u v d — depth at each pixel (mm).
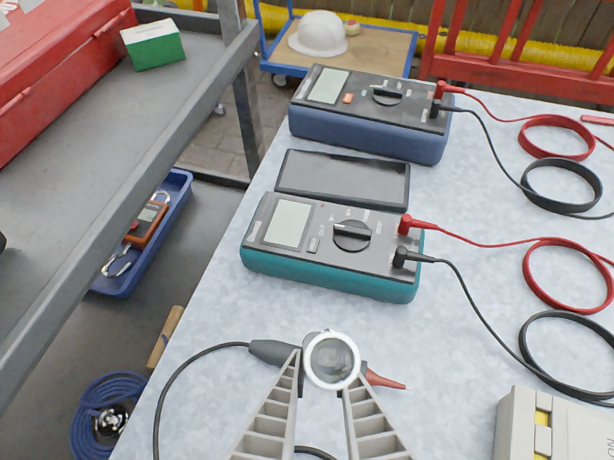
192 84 523
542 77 1682
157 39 520
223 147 1706
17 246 375
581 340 379
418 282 377
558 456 286
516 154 527
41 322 312
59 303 326
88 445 583
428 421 339
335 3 2138
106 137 464
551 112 578
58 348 675
